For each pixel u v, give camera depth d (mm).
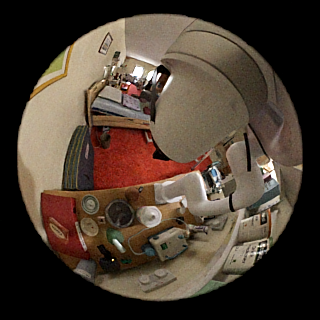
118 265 94
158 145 56
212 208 166
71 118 436
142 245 225
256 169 92
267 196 106
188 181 278
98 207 250
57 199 122
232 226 105
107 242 179
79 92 403
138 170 1399
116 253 157
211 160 3189
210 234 295
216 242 197
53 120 175
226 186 550
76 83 263
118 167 1243
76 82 253
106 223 240
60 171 313
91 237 152
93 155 1041
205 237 291
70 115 401
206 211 177
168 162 1851
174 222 392
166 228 351
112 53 532
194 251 207
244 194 101
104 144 1157
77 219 161
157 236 265
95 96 807
